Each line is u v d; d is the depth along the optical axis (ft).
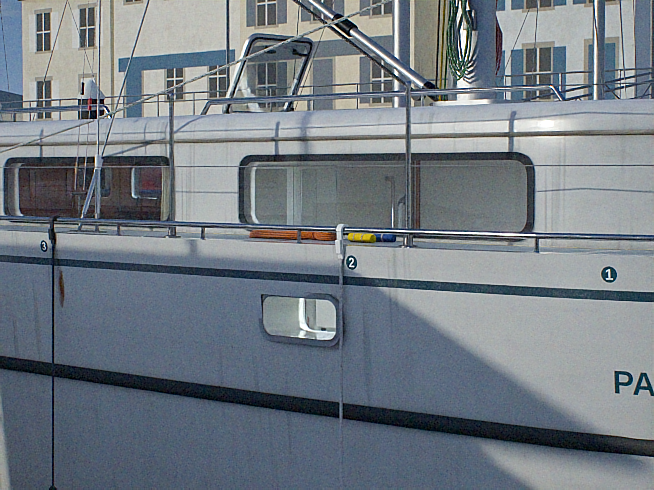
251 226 20.523
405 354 19.030
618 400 17.260
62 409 23.898
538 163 19.196
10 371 24.745
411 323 18.910
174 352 21.865
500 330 18.060
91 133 25.365
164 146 24.105
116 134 24.914
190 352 21.634
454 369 18.567
